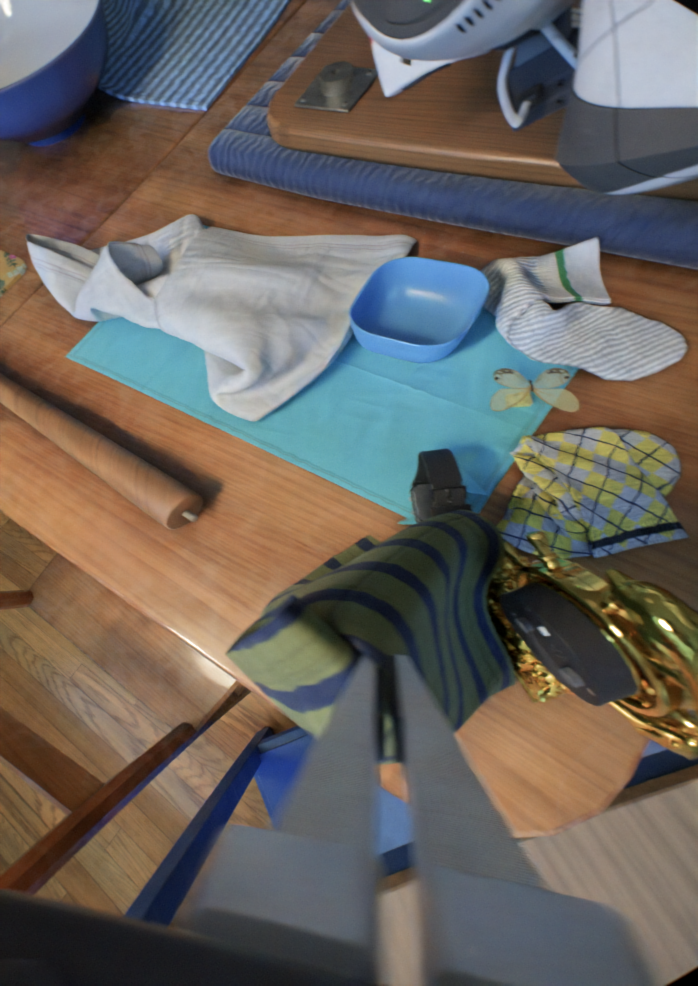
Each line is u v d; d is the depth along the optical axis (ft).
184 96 1.847
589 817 0.795
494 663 0.796
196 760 3.156
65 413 1.296
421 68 0.868
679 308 1.089
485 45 0.650
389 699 0.349
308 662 0.395
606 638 0.551
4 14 1.923
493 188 1.207
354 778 0.206
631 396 1.036
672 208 1.065
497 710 0.870
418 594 0.536
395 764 0.874
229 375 1.184
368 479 1.095
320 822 0.178
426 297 1.210
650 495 0.920
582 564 0.930
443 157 1.219
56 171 1.880
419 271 1.160
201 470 1.208
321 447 1.153
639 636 0.517
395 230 1.371
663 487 0.945
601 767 0.811
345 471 1.115
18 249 1.750
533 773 0.826
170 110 1.859
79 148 1.902
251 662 0.473
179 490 1.071
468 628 0.778
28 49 1.983
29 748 1.419
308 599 0.604
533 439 0.975
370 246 1.357
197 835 1.760
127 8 2.148
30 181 1.892
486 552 0.742
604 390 1.054
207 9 2.027
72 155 1.895
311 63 1.451
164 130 1.822
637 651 0.513
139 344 1.423
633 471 0.942
